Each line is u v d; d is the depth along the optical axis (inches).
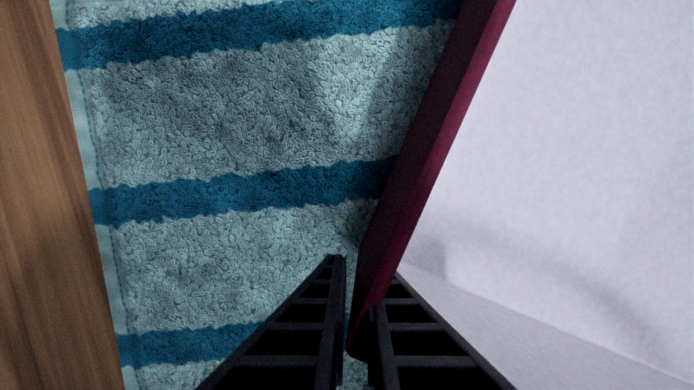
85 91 5.66
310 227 5.75
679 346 5.54
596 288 5.50
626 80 5.12
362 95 5.47
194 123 5.64
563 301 5.54
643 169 5.26
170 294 6.00
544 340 4.75
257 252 5.84
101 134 5.73
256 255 5.85
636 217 5.34
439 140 2.58
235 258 5.87
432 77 5.12
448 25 5.28
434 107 3.46
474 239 5.49
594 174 5.30
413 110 5.44
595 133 5.23
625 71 5.11
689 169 5.23
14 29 5.74
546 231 5.43
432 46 5.32
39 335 6.36
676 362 5.58
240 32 5.44
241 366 2.00
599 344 5.59
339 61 5.42
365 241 4.93
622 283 5.47
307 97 5.51
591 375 4.21
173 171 5.74
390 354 2.09
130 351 6.15
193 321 6.03
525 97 5.21
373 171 5.58
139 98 5.63
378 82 5.43
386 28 5.34
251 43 5.45
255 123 5.59
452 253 5.54
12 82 5.85
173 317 6.04
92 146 5.76
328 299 2.80
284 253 5.82
